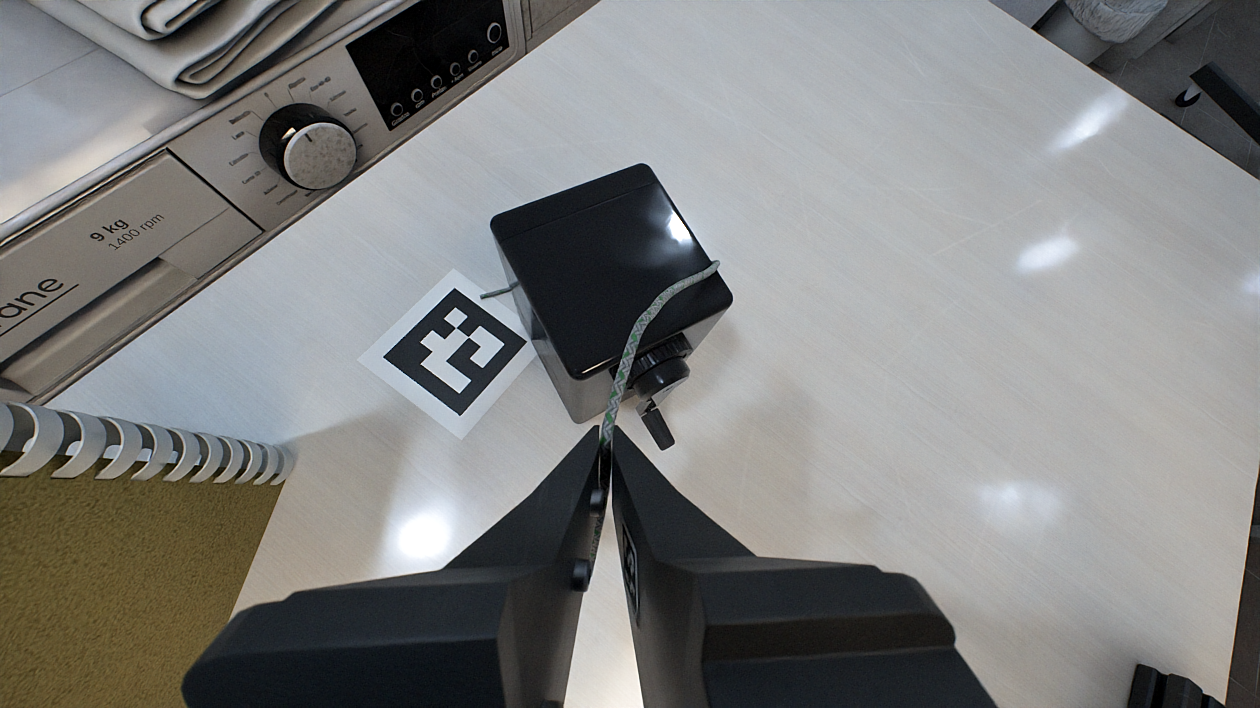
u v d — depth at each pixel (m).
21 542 0.146
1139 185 0.488
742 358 0.346
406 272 0.324
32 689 0.157
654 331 0.198
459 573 0.058
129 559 0.183
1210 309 0.446
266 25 0.313
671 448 0.315
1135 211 0.474
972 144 0.465
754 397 0.337
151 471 0.183
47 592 0.156
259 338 0.293
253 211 0.384
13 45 0.289
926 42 0.507
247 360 0.288
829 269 0.385
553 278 0.198
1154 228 0.470
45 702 0.162
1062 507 0.350
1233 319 0.447
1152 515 0.361
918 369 0.368
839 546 0.312
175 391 0.276
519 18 0.492
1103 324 0.417
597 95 0.404
